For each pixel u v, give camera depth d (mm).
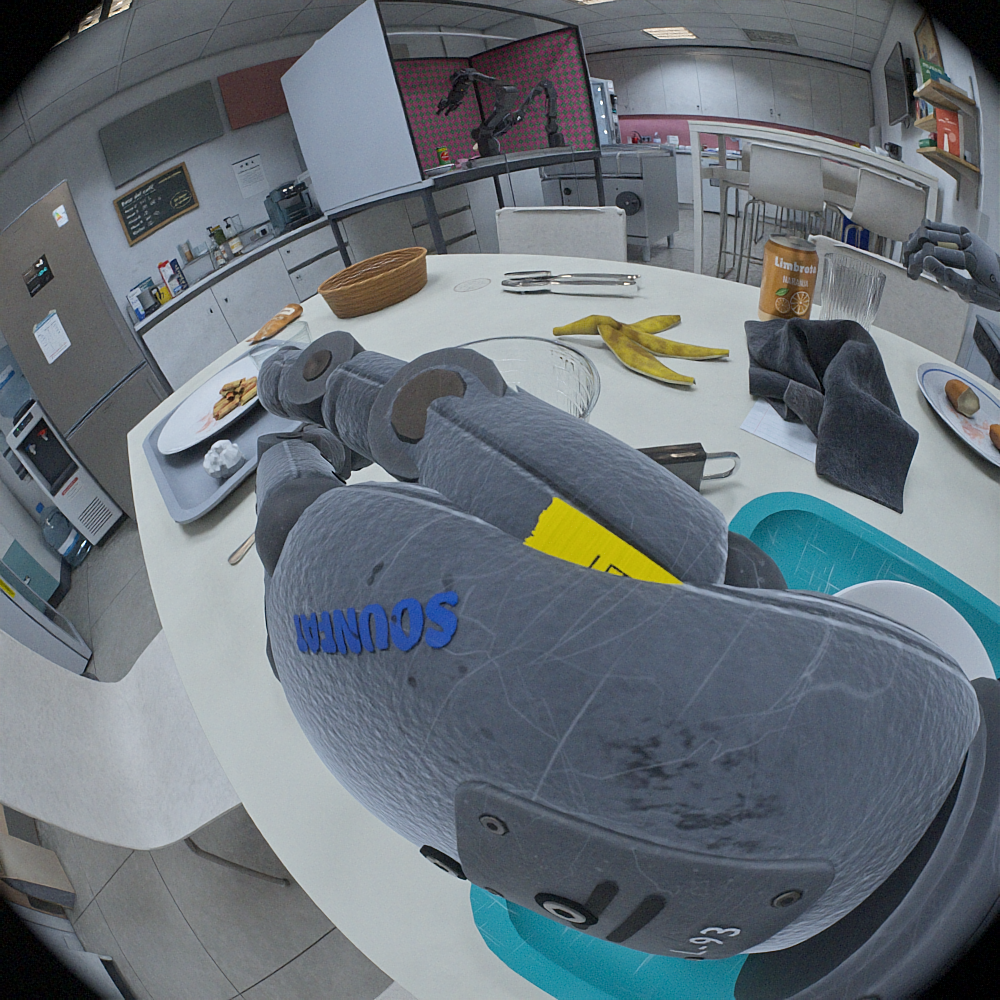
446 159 1903
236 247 1811
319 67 965
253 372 557
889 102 883
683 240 3122
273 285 1866
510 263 689
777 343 303
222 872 582
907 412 273
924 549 186
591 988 75
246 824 695
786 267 321
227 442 378
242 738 193
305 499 54
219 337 1750
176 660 237
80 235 810
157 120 992
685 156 3708
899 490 216
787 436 280
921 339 469
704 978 73
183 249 1618
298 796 168
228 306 1713
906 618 123
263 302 1867
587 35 2477
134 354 1333
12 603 718
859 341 244
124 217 1240
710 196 3932
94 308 1054
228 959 373
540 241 877
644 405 334
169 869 547
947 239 162
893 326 506
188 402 528
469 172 1371
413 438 56
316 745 52
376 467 341
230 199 1757
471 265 726
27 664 329
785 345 287
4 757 155
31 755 223
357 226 2080
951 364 313
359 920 118
